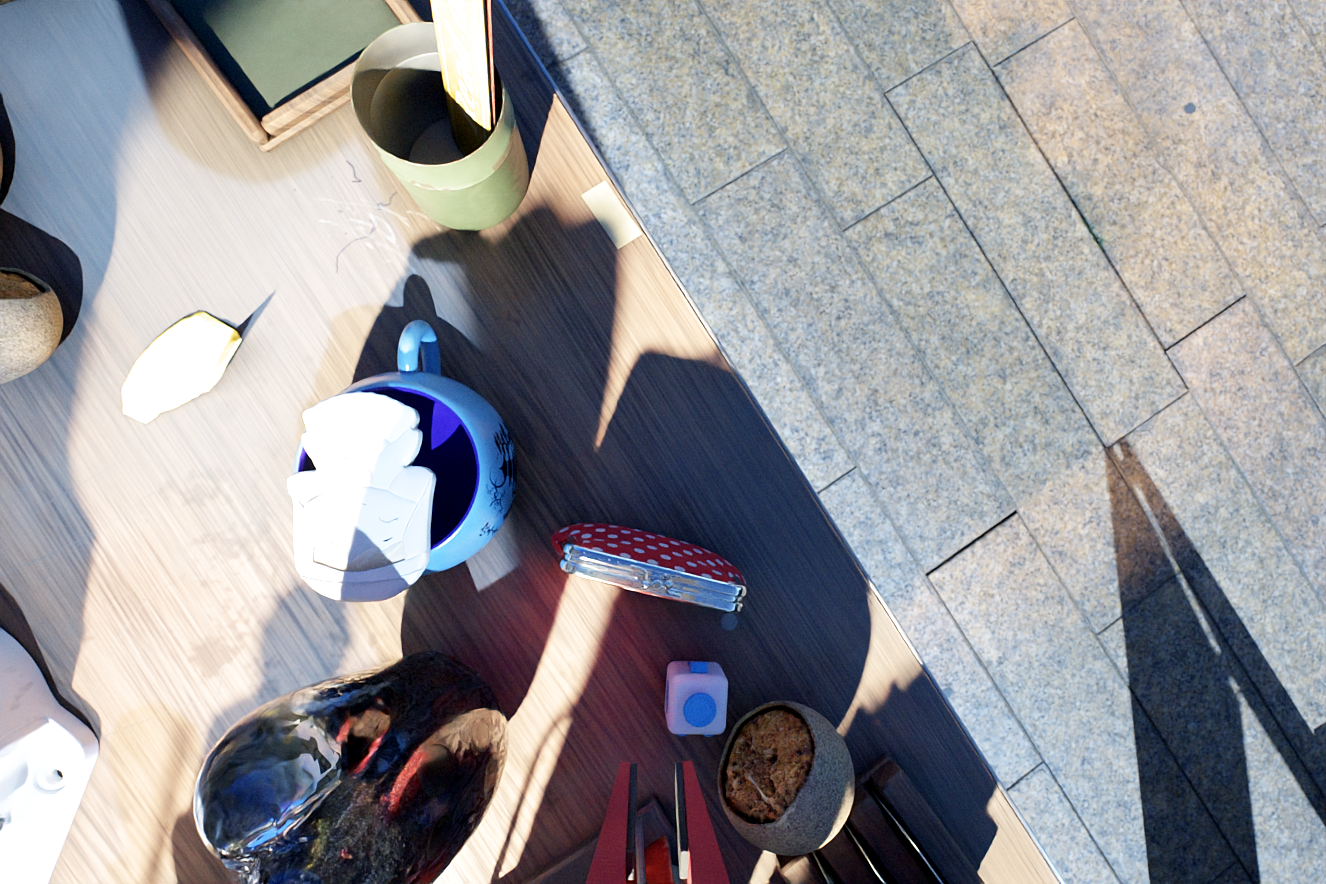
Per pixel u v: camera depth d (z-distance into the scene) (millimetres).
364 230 380
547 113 395
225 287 370
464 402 327
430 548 314
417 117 370
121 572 357
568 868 365
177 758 356
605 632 385
